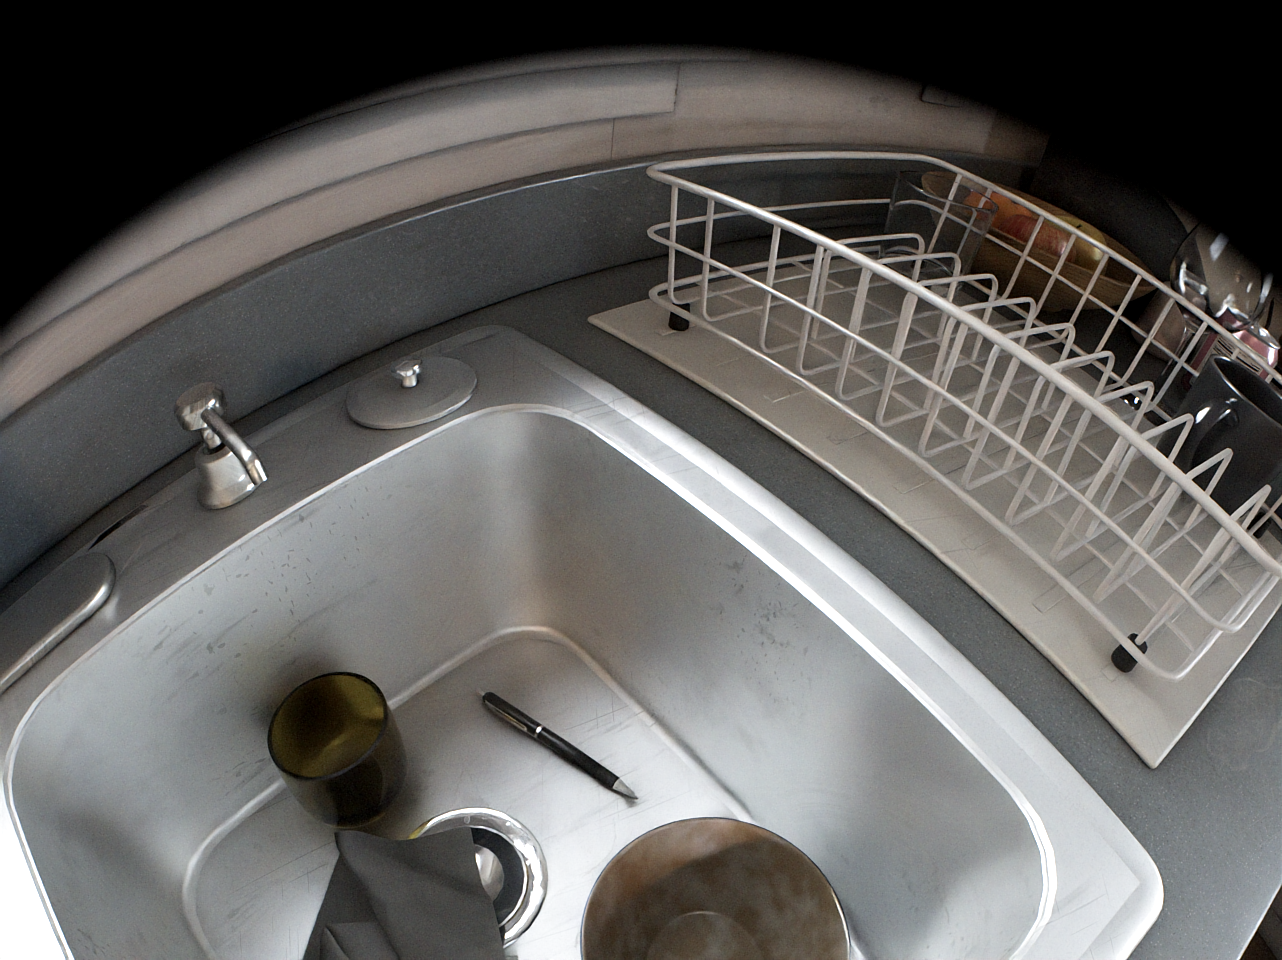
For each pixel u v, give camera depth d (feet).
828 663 1.235
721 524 1.199
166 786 1.427
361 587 1.426
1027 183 1.750
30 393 0.840
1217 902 1.083
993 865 1.197
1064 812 1.087
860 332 1.423
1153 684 1.173
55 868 1.025
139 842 1.413
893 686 1.154
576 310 1.396
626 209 1.306
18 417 0.831
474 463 1.350
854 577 1.172
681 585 1.393
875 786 1.347
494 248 1.234
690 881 1.610
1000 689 1.150
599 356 1.335
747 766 1.632
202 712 1.362
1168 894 1.077
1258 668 1.259
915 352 1.415
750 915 1.636
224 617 1.230
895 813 1.350
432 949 1.535
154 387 1.012
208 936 1.587
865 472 1.249
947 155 1.501
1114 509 1.315
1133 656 1.097
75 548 1.126
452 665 1.811
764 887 1.592
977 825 1.197
